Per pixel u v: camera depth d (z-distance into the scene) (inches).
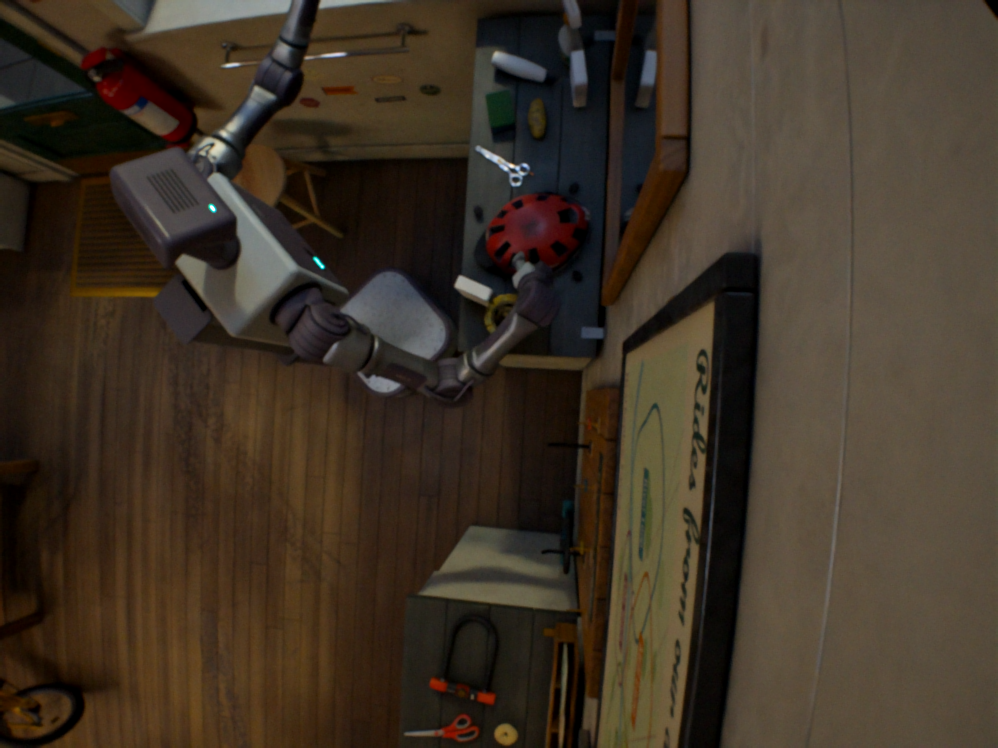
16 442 108.27
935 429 5.15
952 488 4.81
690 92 17.88
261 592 98.97
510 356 65.47
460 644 57.23
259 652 99.09
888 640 5.59
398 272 84.41
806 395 8.40
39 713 98.56
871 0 6.16
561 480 90.68
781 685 8.28
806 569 7.91
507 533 89.21
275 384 98.58
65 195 106.47
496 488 92.33
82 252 105.31
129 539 103.51
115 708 104.52
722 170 13.77
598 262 53.21
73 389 105.70
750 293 10.77
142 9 56.02
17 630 100.93
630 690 19.78
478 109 55.06
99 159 97.49
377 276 84.90
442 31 59.33
